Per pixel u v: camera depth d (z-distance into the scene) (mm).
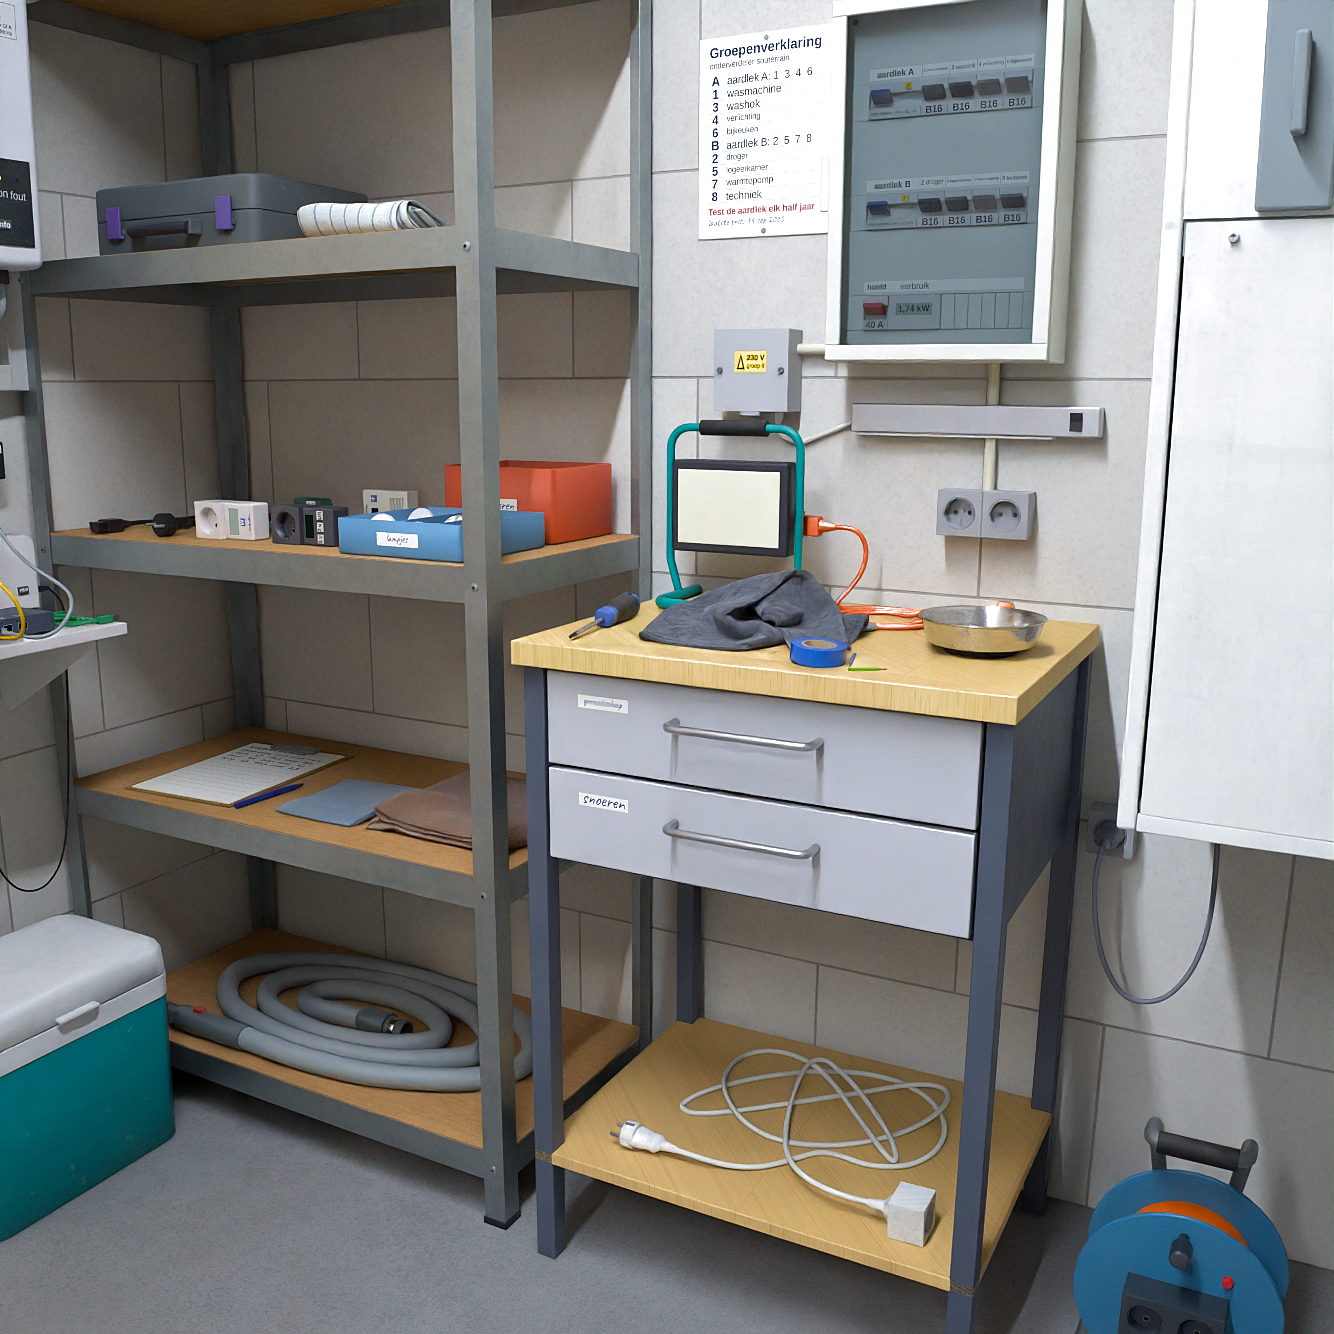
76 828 2133
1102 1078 1838
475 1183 1948
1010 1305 1679
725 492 1799
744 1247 1801
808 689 1406
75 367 2100
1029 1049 1883
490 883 1726
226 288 2322
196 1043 2120
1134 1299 1430
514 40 1969
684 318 1924
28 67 1787
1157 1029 1787
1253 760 1136
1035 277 1578
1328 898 1647
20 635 1691
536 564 1736
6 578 1920
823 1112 1838
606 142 1929
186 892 2434
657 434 1982
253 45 2191
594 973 2237
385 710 2349
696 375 1933
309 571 1777
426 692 2295
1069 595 1734
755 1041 2043
